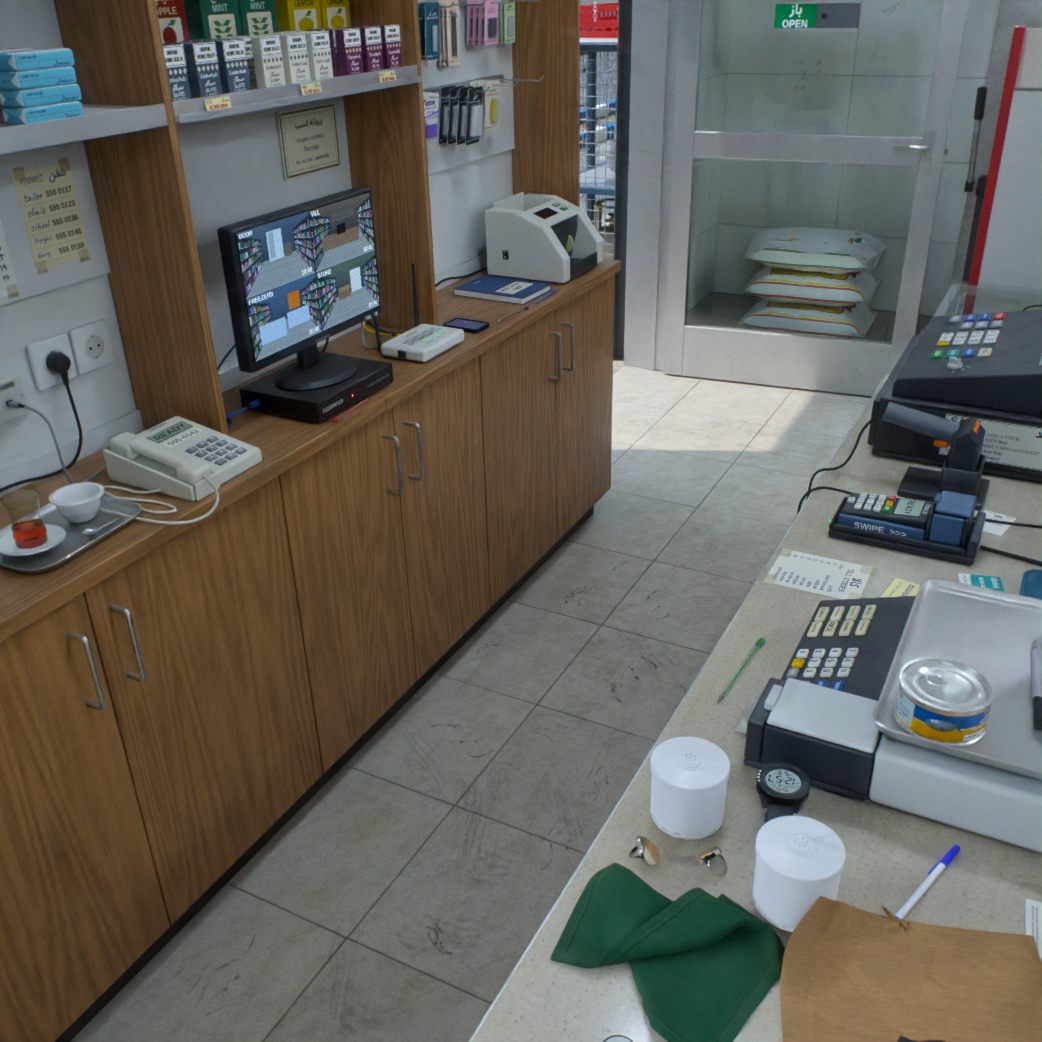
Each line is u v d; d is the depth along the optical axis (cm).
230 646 191.6
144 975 194.4
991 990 84.5
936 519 144.0
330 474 208.2
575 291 290.1
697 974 86.4
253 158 217.1
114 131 160.7
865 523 149.2
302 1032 183.1
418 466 237.5
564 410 303.6
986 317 190.7
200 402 194.4
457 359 240.4
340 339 253.0
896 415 161.2
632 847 99.3
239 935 202.0
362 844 222.5
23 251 174.2
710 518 349.9
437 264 290.0
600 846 99.5
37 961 165.2
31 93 149.3
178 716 182.9
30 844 159.1
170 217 178.1
